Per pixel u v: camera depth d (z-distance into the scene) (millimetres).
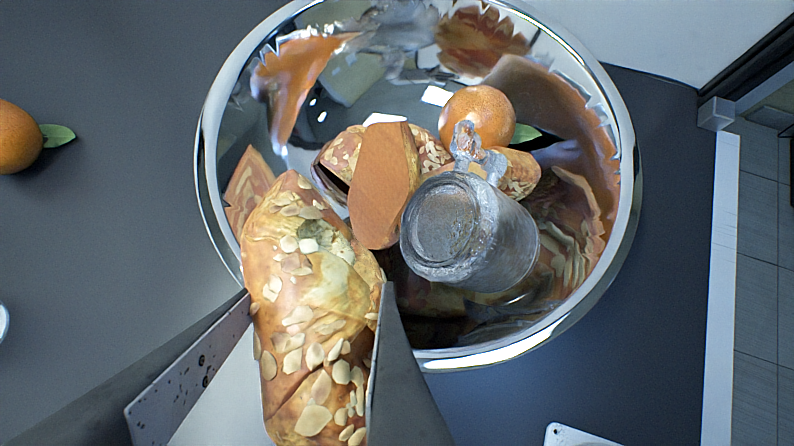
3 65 470
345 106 447
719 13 429
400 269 405
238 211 327
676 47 479
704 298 426
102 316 385
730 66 468
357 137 415
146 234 414
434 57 445
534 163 387
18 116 390
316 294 156
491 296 362
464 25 417
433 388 381
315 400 144
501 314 328
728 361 409
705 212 460
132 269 402
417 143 414
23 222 411
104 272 399
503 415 377
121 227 415
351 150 412
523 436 372
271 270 160
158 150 446
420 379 99
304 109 421
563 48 382
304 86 415
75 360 371
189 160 444
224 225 303
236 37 503
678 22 450
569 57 381
